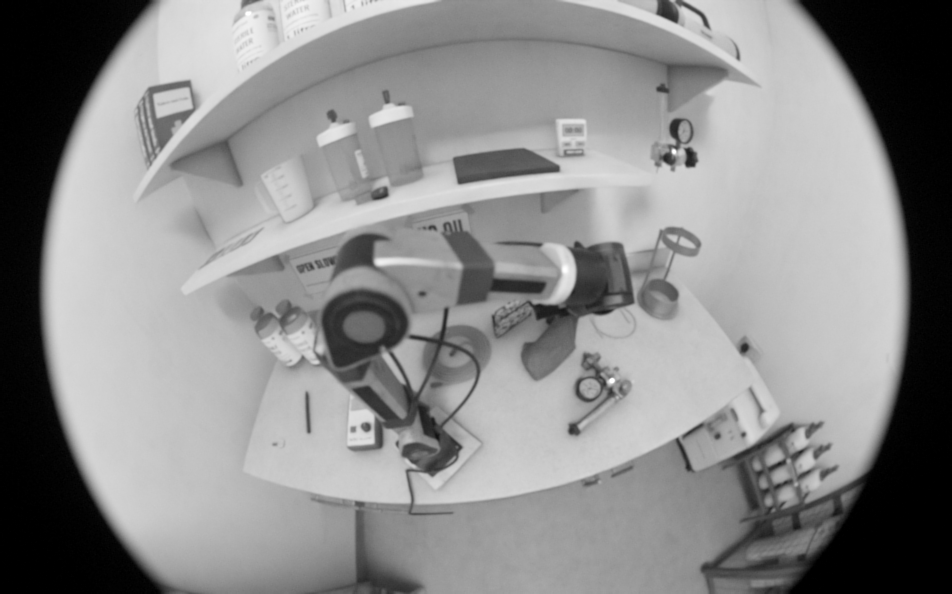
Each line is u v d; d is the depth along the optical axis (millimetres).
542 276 197
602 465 359
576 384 507
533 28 255
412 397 287
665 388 440
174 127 171
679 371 459
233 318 561
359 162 357
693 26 151
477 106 424
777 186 443
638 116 435
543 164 329
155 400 197
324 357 176
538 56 352
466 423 480
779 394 492
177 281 343
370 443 426
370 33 192
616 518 729
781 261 514
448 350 636
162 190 257
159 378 231
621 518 720
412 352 645
